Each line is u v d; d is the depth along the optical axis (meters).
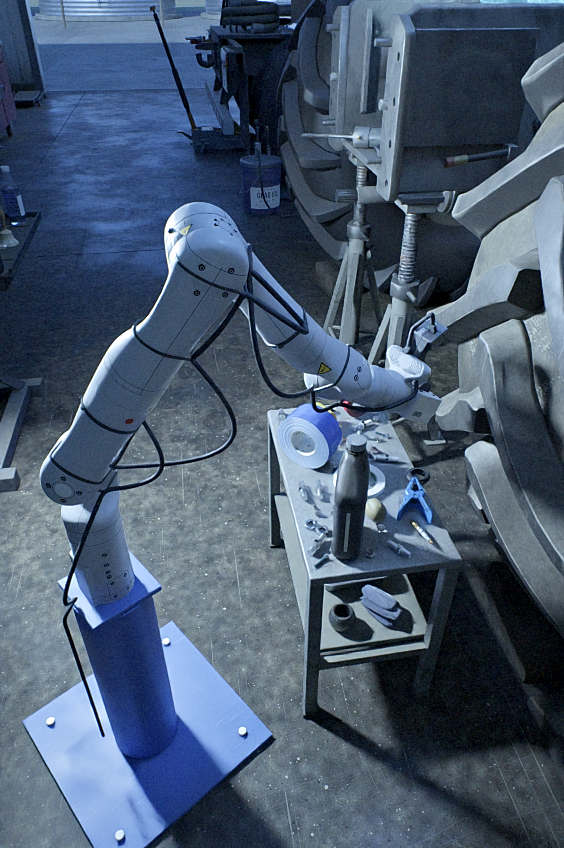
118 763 1.370
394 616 1.403
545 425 1.028
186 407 2.527
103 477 0.947
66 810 1.304
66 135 6.861
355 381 0.910
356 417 1.609
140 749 1.352
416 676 1.488
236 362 2.824
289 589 1.777
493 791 1.337
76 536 0.994
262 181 4.430
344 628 1.385
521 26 1.554
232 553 1.887
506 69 1.589
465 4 1.512
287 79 2.874
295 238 4.170
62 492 0.914
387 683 1.541
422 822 1.287
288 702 1.500
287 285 3.533
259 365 0.786
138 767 1.363
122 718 1.277
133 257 3.879
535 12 1.541
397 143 1.597
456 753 1.402
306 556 1.222
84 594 1.108
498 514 1.218
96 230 4.290
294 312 0.798
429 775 1.363
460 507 2.054
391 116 1.597
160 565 1.848
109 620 1.070
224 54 4.513
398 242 2.996
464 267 3.117
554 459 1.015
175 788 1.328
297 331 0.745
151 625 1.171
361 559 1.215
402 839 1.262
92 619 1.066
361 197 2.019
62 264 3.781
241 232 4.265
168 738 1.389
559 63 1.058
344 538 1.174
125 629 1.109
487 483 1.218
